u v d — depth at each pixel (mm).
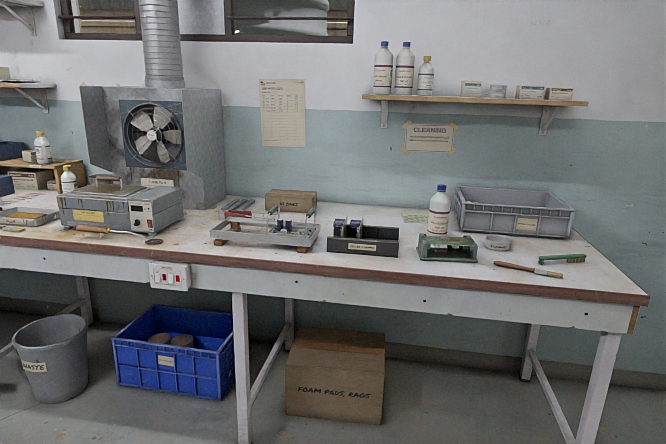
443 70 1825
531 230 1653
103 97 1814
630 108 1750
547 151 1848
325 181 2048
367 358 1821
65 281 2471
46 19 2050
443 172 1945
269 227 1689
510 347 2132
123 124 1825
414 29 1799
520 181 1901
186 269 1422
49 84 2095
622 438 1769
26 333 1895
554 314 1283
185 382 1916
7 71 2094
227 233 1471
